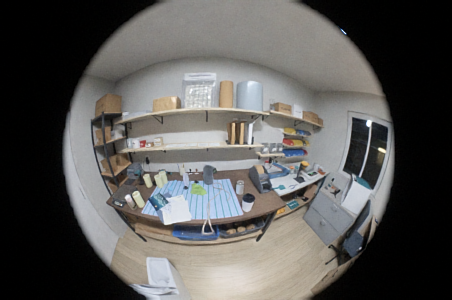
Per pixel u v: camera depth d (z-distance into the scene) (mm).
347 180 686
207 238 727
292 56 554
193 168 1204
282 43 409
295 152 1310
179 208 606
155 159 1052
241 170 1289
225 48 646
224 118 1094
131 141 793
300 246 682
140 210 463
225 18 211
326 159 1213
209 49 649
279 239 928
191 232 803
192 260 632
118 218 549
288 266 444
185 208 618
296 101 1203
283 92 1119
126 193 512
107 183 526
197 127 1062
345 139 772
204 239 734
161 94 832
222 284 340
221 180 1045
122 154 779
